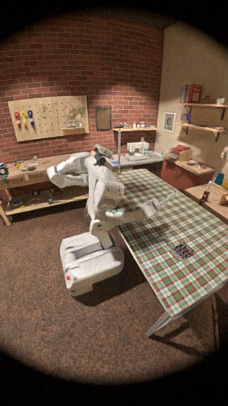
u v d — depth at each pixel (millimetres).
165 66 2132
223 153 1606
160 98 2487
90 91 2094
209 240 960
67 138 2357
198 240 968
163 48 2030
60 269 1550
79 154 1075
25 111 1897
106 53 1863
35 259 1649
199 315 1086
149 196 1489
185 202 1381
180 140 2306
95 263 1227
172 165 2204
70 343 954
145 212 959
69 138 2369
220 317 1039
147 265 829
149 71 2196
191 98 1689
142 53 2003
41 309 1173
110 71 2023
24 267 1546
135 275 1486
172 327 1033
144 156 2507
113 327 1066
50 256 1696
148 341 961
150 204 946
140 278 1453
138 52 1979
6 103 1773
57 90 1932
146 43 1931
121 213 970
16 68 1594
